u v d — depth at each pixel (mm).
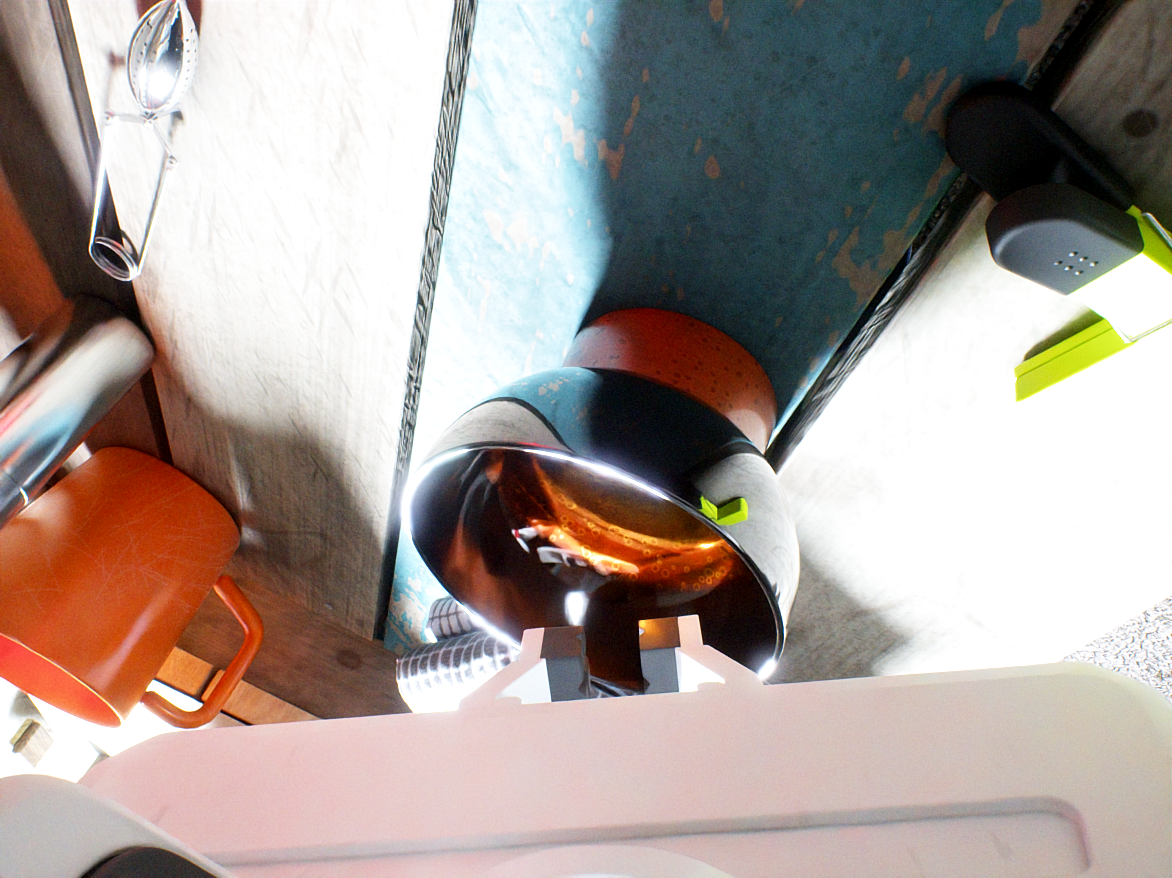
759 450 295
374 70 299
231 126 341
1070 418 296
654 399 274
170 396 508
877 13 229
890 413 323
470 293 358
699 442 266
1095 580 345
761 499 270
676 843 150
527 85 281
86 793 76
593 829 152
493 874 129
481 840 154
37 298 484
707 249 301
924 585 384
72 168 394
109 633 512
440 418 426
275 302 410
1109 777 149
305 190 351
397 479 493
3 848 68
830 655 449
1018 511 334
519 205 317
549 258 329
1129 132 228
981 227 260
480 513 353
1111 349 256
